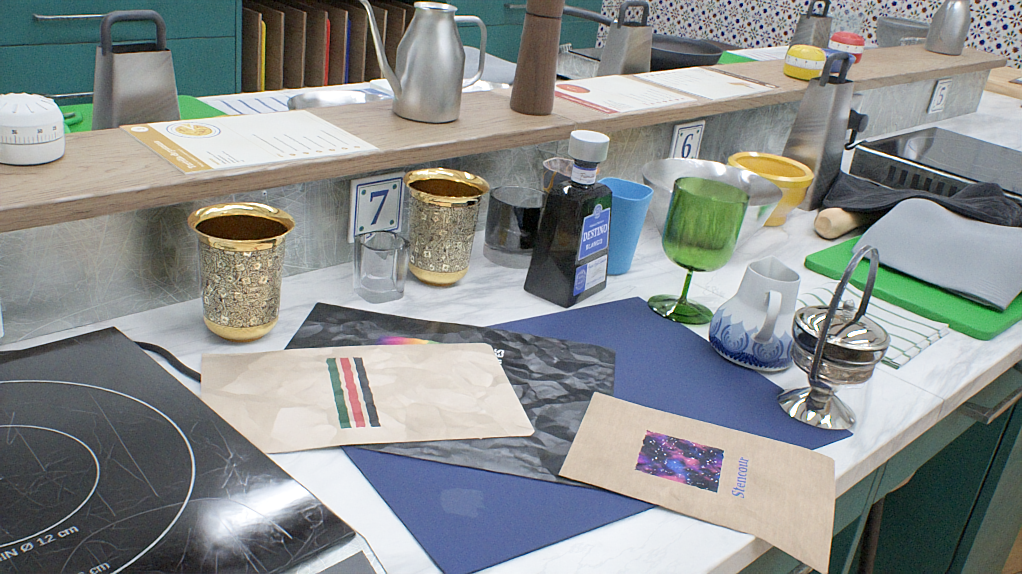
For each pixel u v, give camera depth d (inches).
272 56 124.40
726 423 33.46
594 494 28.80
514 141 44.91
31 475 22.59
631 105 51.86
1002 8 150.17
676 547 27.23
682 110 53.73
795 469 31.36
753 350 36.84
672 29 193.62
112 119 41.32
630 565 26.30
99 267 33.75
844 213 52.30
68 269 32.97
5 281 31.59
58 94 104.17
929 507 63.27
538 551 26.34
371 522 26.57
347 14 127.69
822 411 34.22
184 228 35.54
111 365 27.32
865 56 77.80
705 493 29.49
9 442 23.60
